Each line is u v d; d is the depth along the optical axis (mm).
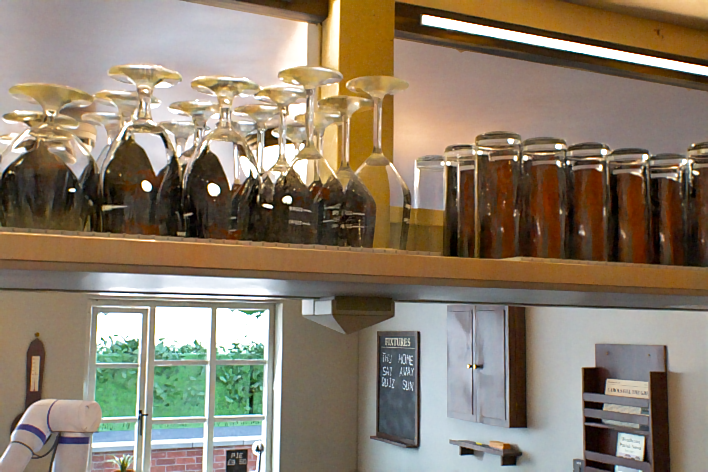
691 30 1468
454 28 1261
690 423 3188
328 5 1185
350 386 5831
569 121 2110
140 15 1438
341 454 5757
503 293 990
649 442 3355
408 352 5203
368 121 1154
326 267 804
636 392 3416
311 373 5721
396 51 1602
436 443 4855
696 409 3165
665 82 1473
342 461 5756
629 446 3439
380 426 5493
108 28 1502
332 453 5731
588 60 1374
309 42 1235
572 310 3833
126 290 1021
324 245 813
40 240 699
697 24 1453
